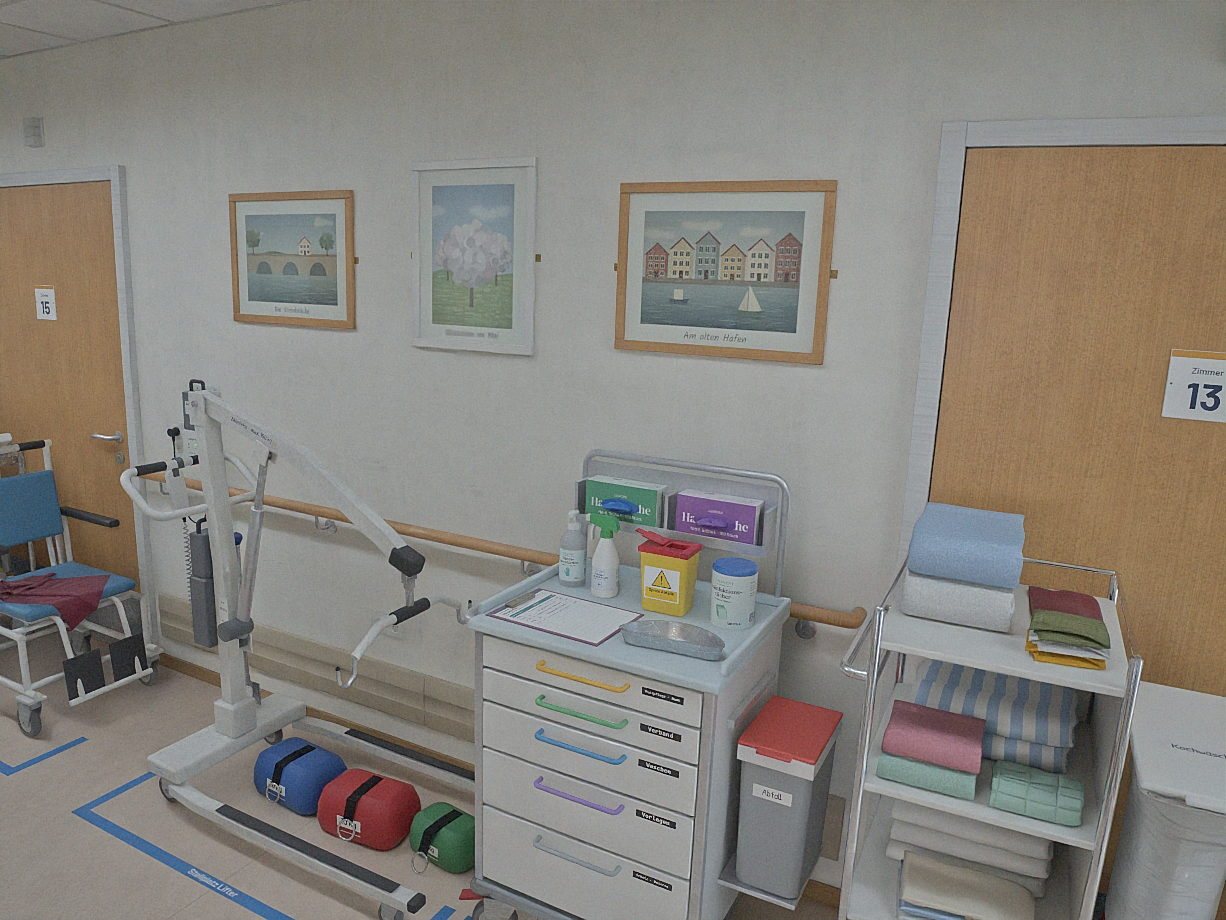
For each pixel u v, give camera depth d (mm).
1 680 3161
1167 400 1851
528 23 2439
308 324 3004
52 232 3618
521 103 2493
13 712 3305
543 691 2012
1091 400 1925
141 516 3624
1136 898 1589
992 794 1583
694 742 1839
